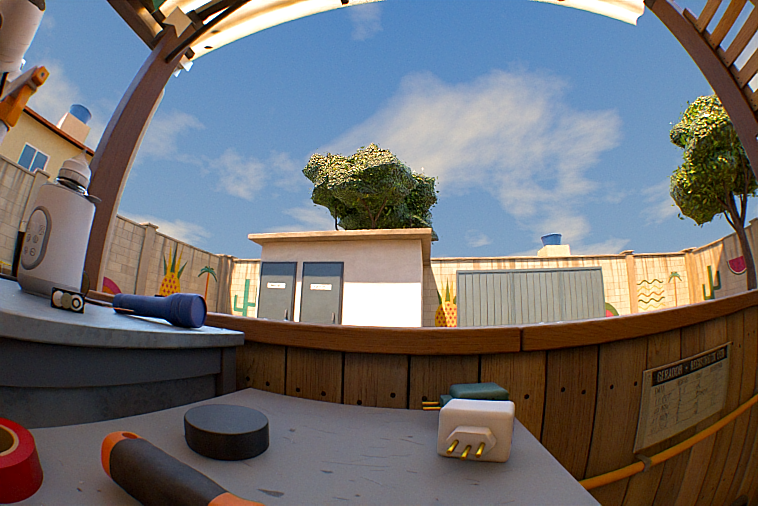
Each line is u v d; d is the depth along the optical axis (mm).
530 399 320
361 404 358
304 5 1263
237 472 125
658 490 203
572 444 286
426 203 11209
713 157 2787
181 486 68
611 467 254
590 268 6637
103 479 62
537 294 6784
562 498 91
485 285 7100
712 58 409
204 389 291
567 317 6461
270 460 151
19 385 62
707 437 198
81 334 126
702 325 272
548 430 301
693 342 271
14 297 101
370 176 8699
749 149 371
